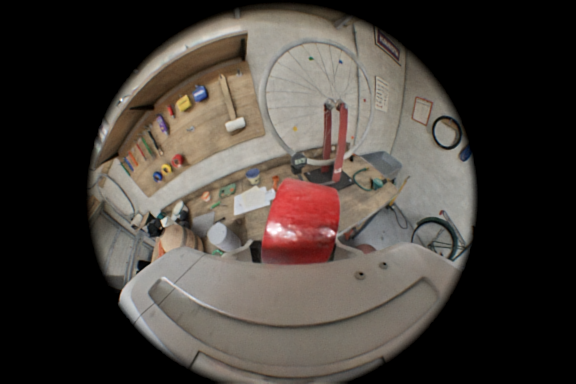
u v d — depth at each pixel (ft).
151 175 1.412
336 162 1.601
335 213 0.258
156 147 1.076
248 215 1.832
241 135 1.868
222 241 1.086
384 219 3.908
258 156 2.382
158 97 0.518
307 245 0.245
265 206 1.904
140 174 1.182
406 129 2.103
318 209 0.267
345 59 0.844
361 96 1.628
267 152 2.379
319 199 0.285
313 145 2.561
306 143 2.475
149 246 2.855
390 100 1.585
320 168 2.306
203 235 1.653
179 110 0.978
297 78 1.288
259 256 0.305
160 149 1.229
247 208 1.931
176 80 0.489
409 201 3.140
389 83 1.076
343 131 1.218
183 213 1.902
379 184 1.578
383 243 3.229
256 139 2.086
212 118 1.413
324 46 0.646
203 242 1.568
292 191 0.303
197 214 2.045
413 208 2.903
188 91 0.816
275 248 0.262
